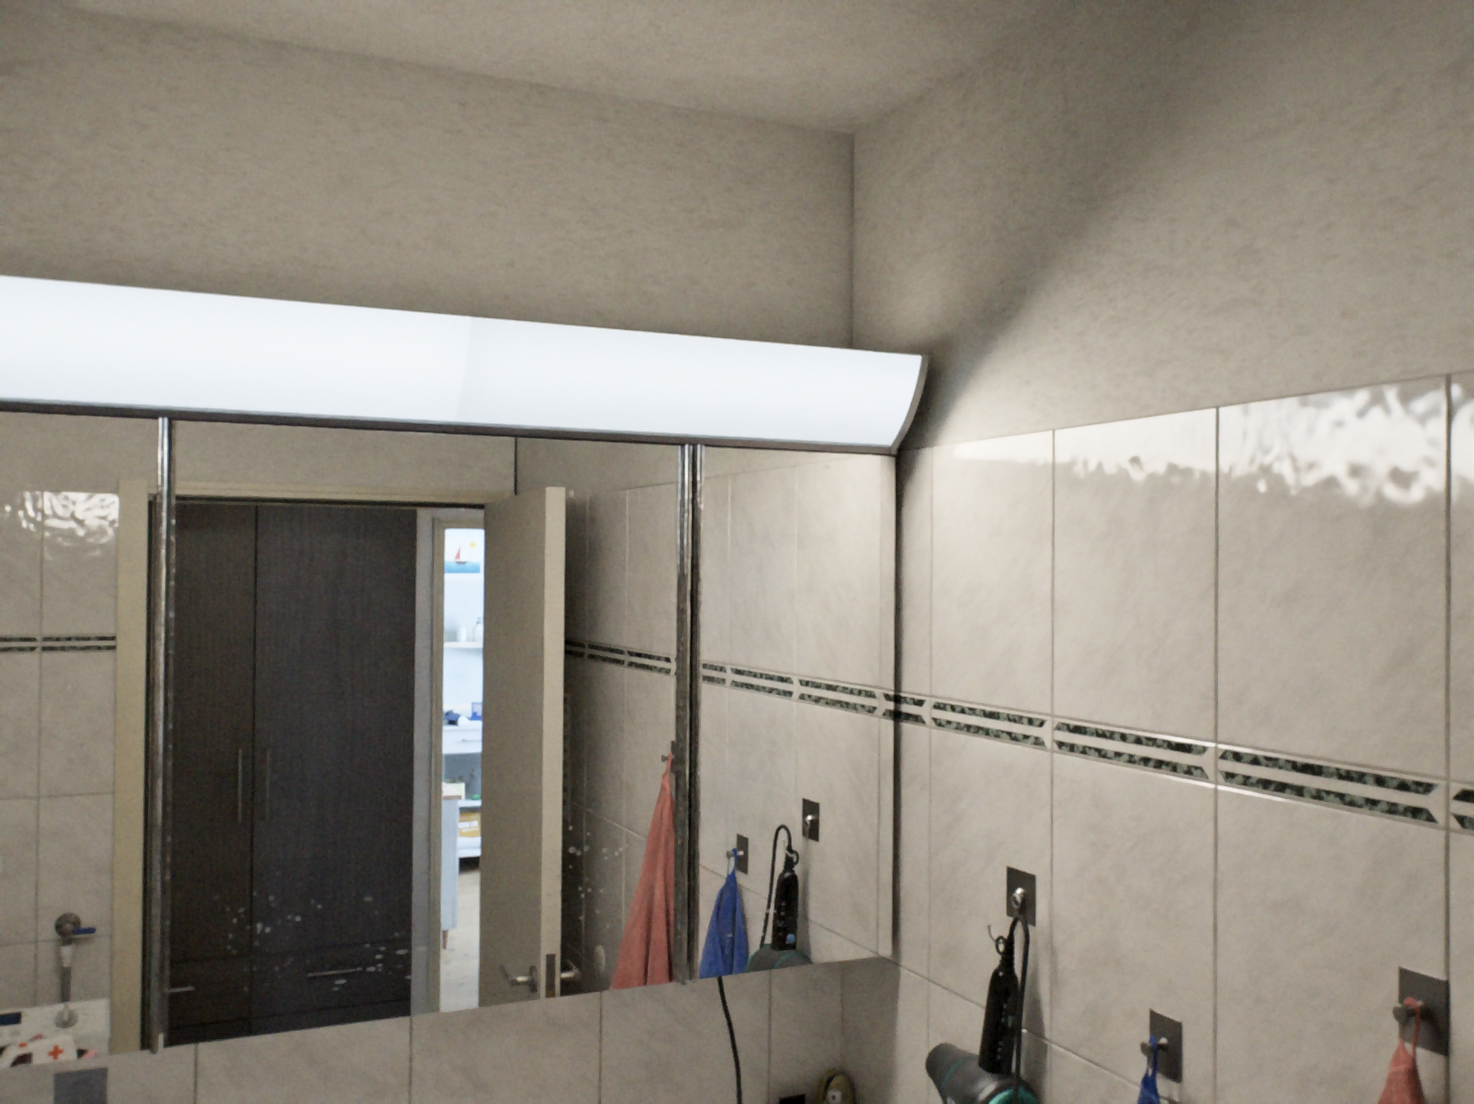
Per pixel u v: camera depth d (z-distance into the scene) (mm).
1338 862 1197
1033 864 1586
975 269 1721
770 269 1954
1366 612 1174
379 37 1658
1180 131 1396
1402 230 1156
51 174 1567
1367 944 1169
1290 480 1251
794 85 1809
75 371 1393
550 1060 1800
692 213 1903
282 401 1494
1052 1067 1550
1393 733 1148
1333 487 1207
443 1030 1741
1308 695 1229
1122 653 1453
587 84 1813
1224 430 1325
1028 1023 1591
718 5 1555
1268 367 1287
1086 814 1502
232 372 1450
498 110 1788
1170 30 1411
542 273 1812
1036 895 1580
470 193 1772
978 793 1687
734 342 1658
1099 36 1512
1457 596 1096
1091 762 1496
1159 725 1401
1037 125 1611
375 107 1721
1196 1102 1347
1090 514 1503
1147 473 1422
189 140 1629
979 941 1681
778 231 1960
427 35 1650
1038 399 1602
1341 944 1193
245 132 1656
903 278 1876
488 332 1534
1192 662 1360
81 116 1580
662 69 1756
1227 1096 1310
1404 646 1139
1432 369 1128
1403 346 1153
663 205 1885
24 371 1376
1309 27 1248
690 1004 1885
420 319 1499
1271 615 1269
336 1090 1685
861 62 1725
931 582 1791
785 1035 1946
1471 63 1099
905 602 1845
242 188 1654
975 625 1698
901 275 1881
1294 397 1248
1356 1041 1177
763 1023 1932
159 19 1609
